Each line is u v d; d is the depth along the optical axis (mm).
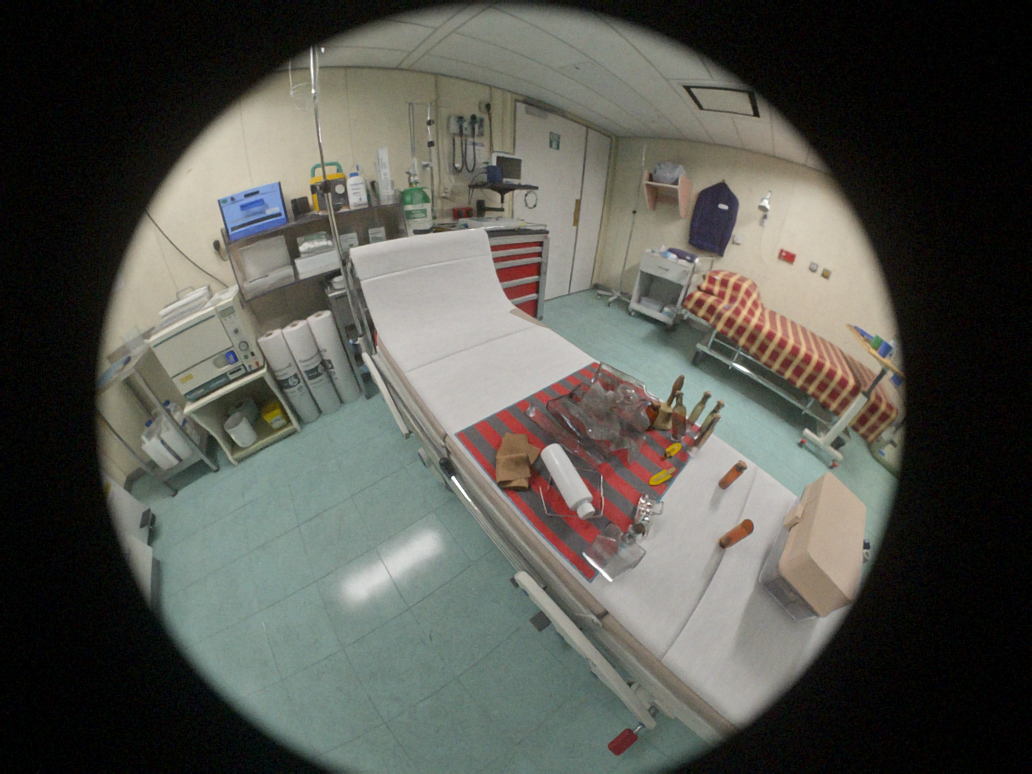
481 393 765
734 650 267
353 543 959
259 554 848
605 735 462
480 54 814
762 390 1814
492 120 1421
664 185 1891
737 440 1390
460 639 725
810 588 240
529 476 545
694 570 392
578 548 446
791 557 289
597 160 2228
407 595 828
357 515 1057
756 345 1484
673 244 2437
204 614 582
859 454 1191
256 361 1033
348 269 872
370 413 1548
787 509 453
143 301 709
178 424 884
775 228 1531
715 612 326
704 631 306
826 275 1311
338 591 804
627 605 363
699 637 300
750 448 1335
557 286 2998
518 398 760
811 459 1223
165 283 773
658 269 2265
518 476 545
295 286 1349
